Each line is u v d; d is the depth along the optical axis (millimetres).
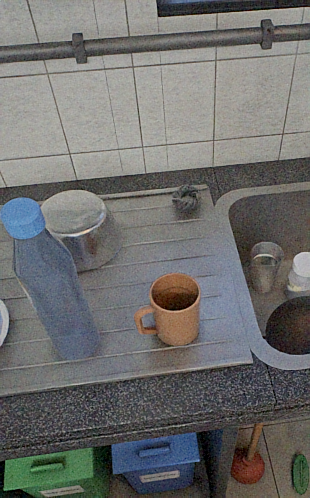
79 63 732
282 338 953
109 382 697
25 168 905
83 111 825
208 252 835
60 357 717
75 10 692
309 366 710
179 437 1140
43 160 896
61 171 923
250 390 690
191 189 882
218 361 707
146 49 733
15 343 729
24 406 676
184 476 1264
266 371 707
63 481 1085
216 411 675
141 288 790
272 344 915
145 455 1105
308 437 1546
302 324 974
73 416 667
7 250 837
